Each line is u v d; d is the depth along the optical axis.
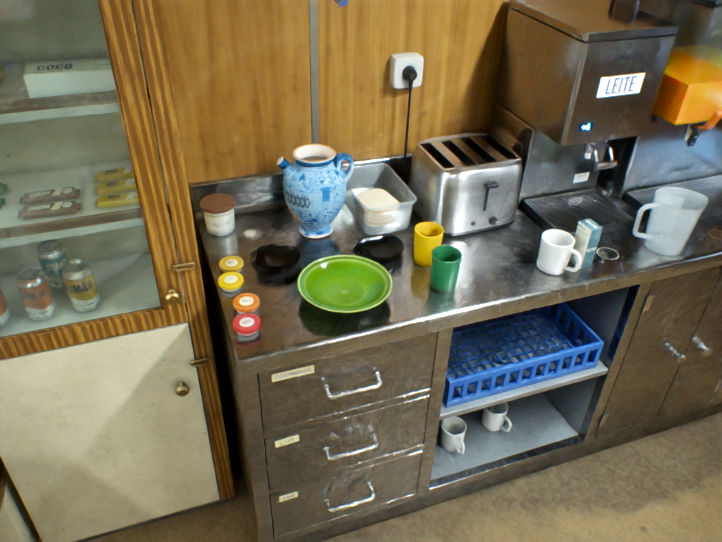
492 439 2.061
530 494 2.105
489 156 1.703
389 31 1.663
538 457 2.023
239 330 1.349
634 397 2.020
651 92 1.601
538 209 1.791
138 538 1.941
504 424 2.113
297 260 1.556
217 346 1.927
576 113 1.554
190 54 1.521
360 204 1.746
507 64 1.758
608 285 1.597
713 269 1.765
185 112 1.596
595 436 2.076
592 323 1.909
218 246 1.645
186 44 1.505
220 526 1.981
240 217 1.765
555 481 2.149
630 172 1.854
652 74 1.568
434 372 1.592
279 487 1.638
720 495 2.122
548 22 1.561
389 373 1.534
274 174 1.767
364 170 1.861
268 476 1.597
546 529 2.003
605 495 2.110
